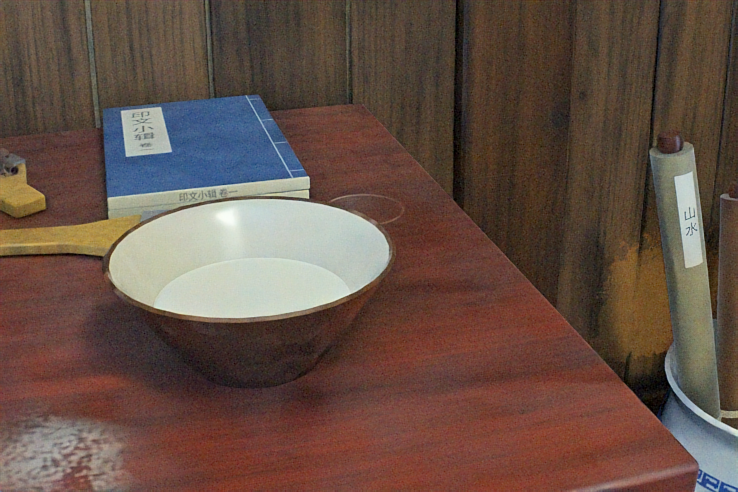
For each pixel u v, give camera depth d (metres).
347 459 0.498
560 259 1.260
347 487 0.476
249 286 0.600
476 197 1.189
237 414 0.534
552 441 0.512
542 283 1.262
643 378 1.404
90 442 0.505
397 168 0.897
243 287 0.599
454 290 0.675
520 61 1.143
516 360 0.589
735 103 1.282
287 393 0.555
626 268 1.324
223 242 0.634
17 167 0.840
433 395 0.554
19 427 0.514
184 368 0.577
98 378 0.564
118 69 1.031
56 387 0.553
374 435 0.518
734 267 1.227
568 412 0.537
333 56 1.099
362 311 0.646
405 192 0.843
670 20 1.208
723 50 1.247
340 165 0.904
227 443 0.509
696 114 1.269
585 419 0.530
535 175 1.203
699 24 1.223
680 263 1.078
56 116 1.028
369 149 0.946
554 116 1.182
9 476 0.473
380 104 1.136
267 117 0.967
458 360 0.589
